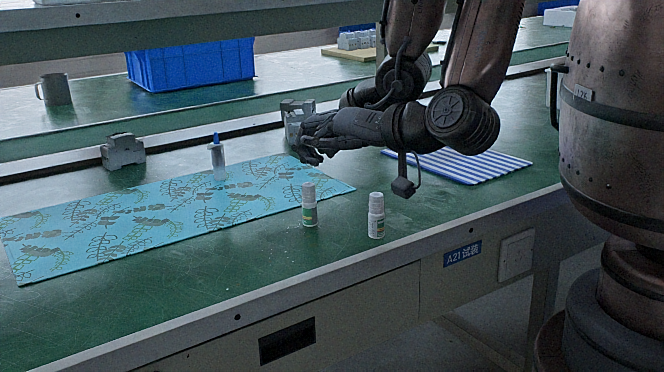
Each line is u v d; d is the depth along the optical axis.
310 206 0.965
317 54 2.538
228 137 1.462
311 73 2.164
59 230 0.996
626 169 0.785
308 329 0.893
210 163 1.288
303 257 0.885
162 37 1.336
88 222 1.022
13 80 4.217
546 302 1.406
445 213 1.011
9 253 0.925
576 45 0.852
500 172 1.169
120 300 0.793
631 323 0.934
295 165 1.253
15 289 0.829
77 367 0.674
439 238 0.948
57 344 0.709
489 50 0.691
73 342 0.711
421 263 0.973
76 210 1.071
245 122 1.538
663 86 0.724
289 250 0.907
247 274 0.844
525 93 1.774
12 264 0.892
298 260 0.877
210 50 1.990
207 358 0.791
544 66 2.074
